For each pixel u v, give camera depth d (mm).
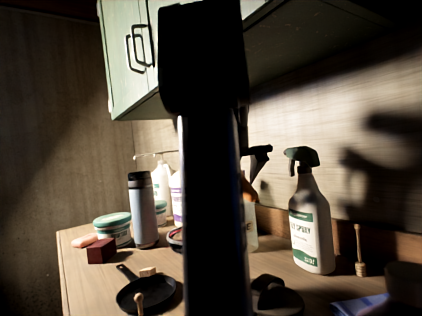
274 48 510
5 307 1575
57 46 1792
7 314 1579
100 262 719
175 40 240
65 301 544
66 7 1843
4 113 1612
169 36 243
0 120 1600
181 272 617
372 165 551
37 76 1719
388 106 514
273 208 792
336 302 407
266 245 725
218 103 214
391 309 174
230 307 184
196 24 262
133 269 662
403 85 489
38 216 1689
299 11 375
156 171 1216
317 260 532
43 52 1744
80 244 863
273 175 801
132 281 570
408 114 487
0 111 1602
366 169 563
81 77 1869
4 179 1599
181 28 271
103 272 664
